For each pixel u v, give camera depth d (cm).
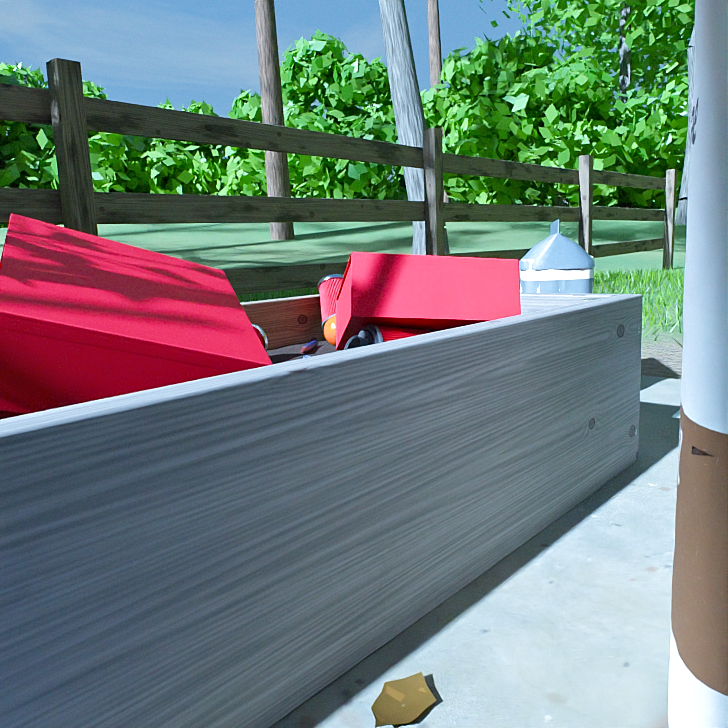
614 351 100.3
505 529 79.2
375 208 395.5
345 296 100.4
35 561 37.6
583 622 65.5
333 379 54.7
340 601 57.7
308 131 350.4
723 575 41.0
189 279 75.0
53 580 38.4
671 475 105.2
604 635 63.1
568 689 55.7
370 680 58.2
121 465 41.1
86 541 39.8
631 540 83.0
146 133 281.6
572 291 142.1
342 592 57.8
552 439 86.7
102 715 41.5
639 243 726.8
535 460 83.6
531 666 59.0
